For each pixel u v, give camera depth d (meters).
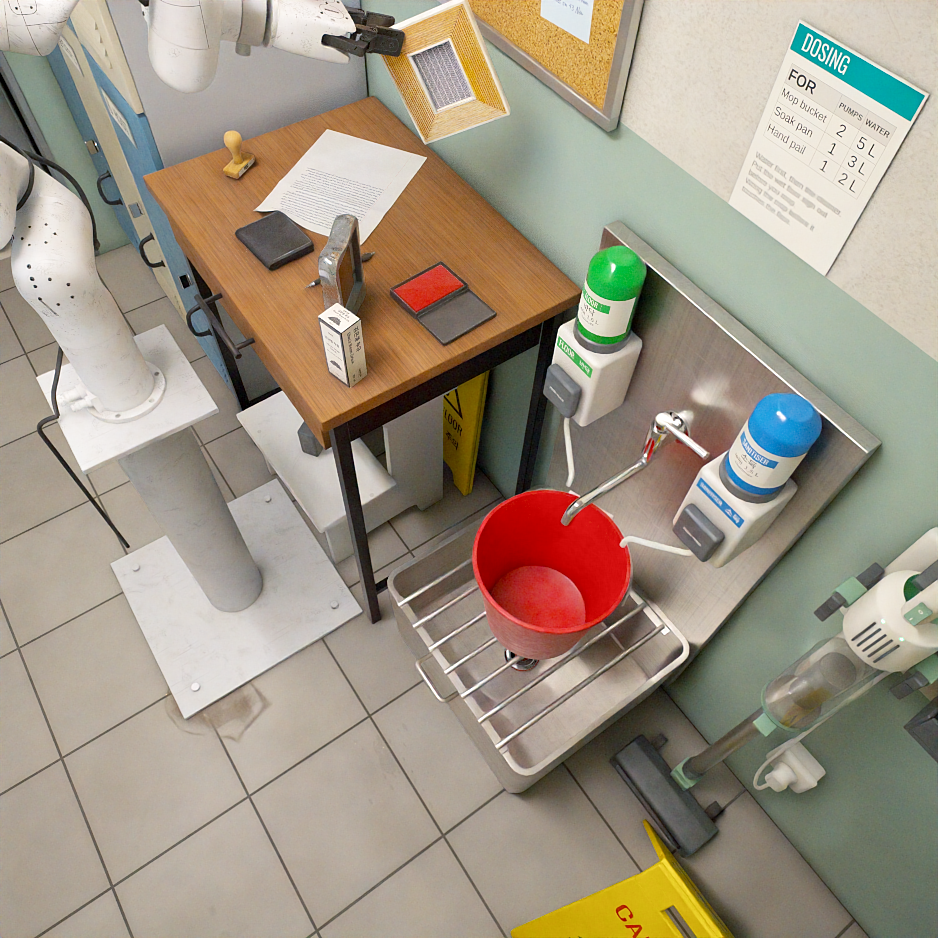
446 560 1.632
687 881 1.206
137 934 1.461
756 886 1.538
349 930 1.475
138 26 1.224
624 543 1.205
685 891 1.022
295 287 1.238
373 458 1.779
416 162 1.426
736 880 1.543
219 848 1.546
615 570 1.331
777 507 1.002
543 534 1.448
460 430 1.872
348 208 1.347
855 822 1.341
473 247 1.303
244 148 1.435
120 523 1.945
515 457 1.834
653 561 1.437
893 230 0.760
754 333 0.984
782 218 0.858
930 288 0.756
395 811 1.594
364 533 1.444
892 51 0.680
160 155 1.402
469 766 1.648
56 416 1.155
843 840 1.404
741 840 1.584
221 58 1.338
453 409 1.858
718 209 0.936
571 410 1.193
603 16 0.924
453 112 1.068
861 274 0.813
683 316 1.036
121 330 1.076
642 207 1.047
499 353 1.310
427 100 1.056
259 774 1.626
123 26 1.212
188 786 1.608
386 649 1.785
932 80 0.664
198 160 1.411
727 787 1.640
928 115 0.681
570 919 1.273
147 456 1.244
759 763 1.536
